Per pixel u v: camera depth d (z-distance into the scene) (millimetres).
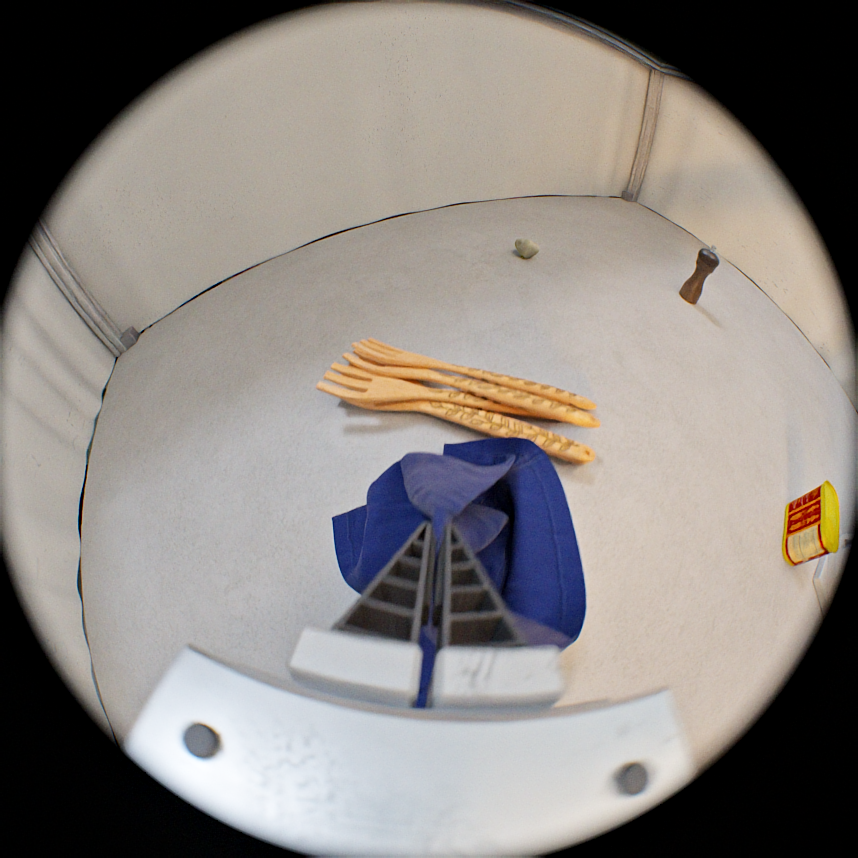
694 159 475
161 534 271
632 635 195
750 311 443
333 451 317
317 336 418
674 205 678
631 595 215
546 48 304
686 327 398
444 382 319
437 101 423
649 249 561
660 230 656
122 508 289
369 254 545
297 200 520
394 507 260
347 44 244
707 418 302
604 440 301
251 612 230
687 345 374
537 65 356
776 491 231
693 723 122
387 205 631
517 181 682
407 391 315
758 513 224
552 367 358
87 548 252
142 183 289
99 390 425
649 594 212
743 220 453
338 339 410
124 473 319
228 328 462
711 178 472
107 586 227
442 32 258
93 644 175
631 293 446
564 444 268
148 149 241
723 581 198
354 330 417
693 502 250
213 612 227
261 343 425
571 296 437
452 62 338
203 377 401
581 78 386
